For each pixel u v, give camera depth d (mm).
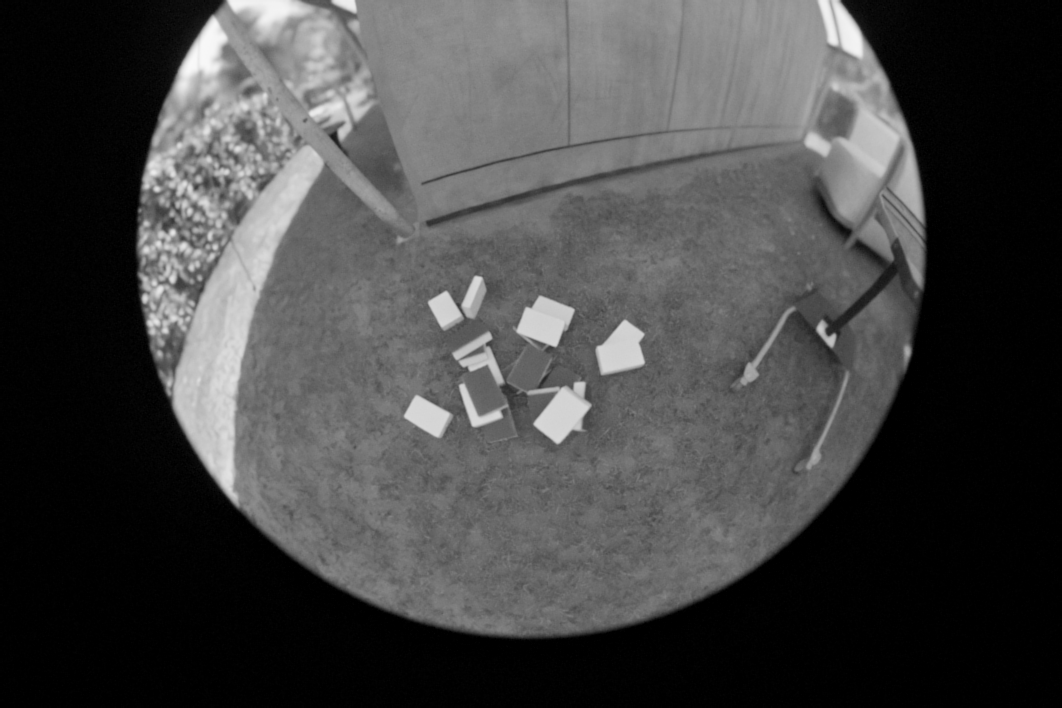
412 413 709
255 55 445
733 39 1129
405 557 343
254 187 2121
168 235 709
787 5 871
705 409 653
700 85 1362
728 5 918
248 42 387
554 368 813
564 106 1227
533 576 328
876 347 491
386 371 836
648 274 1083
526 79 1066
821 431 408
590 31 964
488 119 1149
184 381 514
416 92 934
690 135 1666
